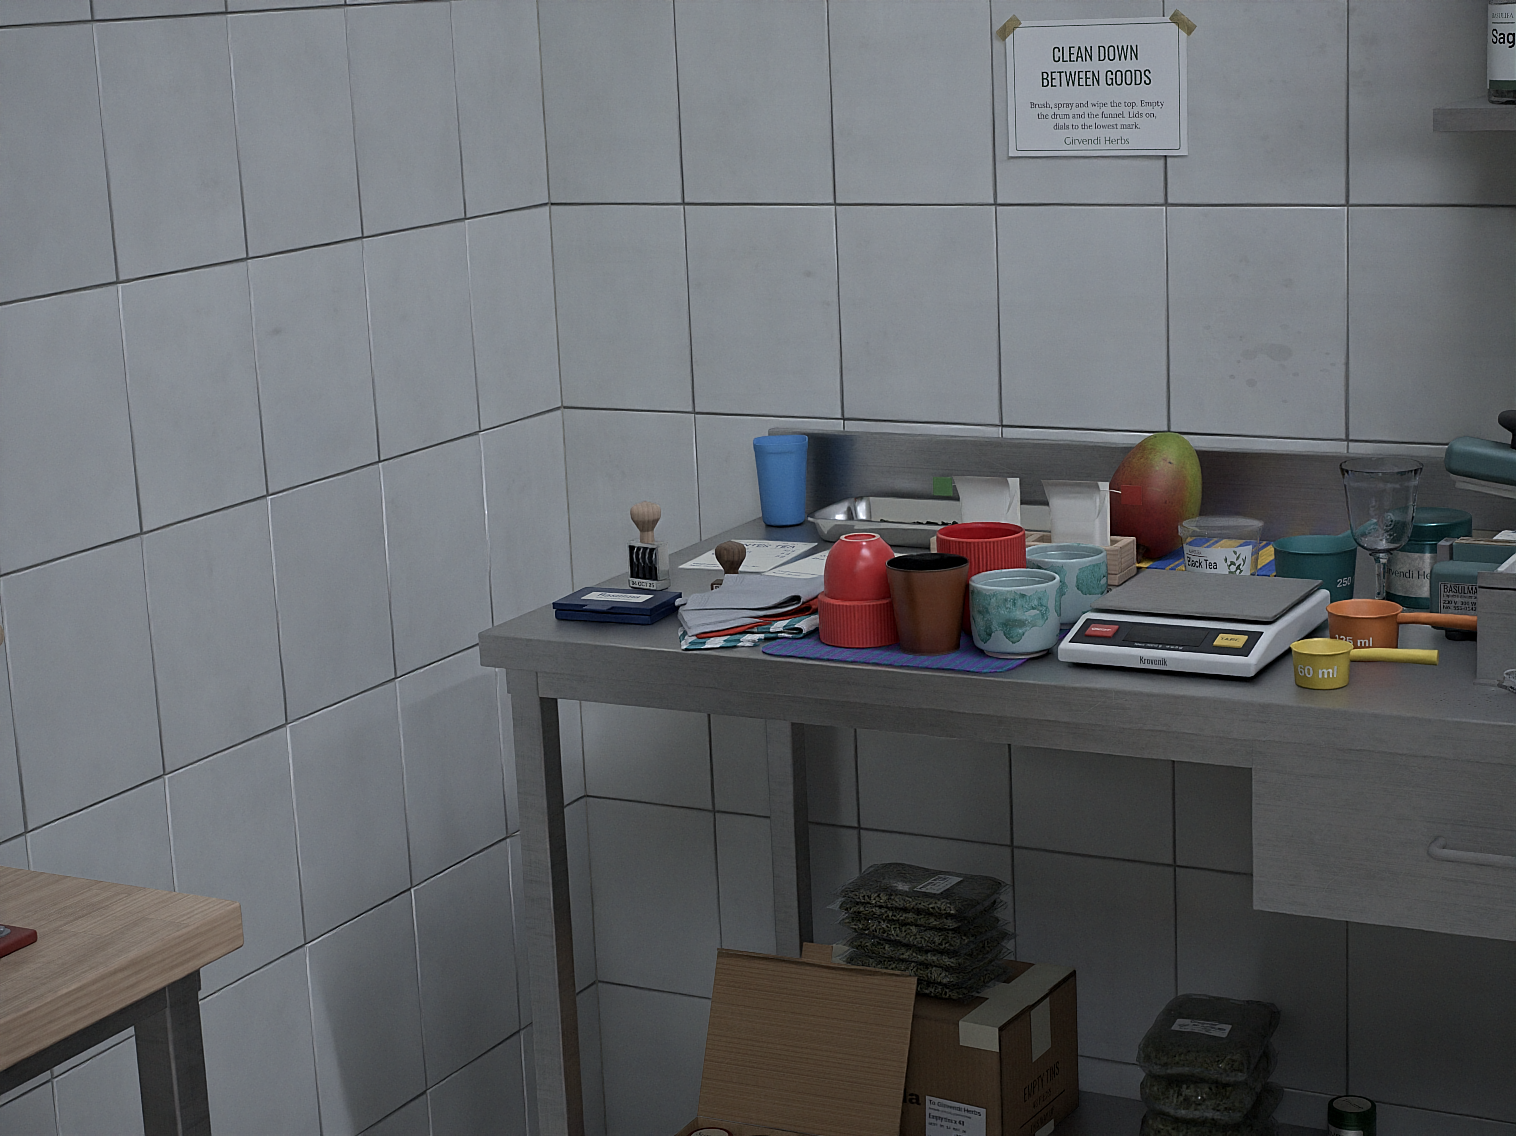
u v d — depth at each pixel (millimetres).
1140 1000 3277
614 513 3480
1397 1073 3143
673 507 3437
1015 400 3189
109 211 2733
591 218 3405
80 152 2692
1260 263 3018
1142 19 3020
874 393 3272
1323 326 3000
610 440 3460
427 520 3242
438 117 3211
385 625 3183
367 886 3184
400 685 3216
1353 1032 3157
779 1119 3080
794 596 2764
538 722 2853
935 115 3161
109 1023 1976
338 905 3137
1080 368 3143
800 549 3124
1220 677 2511
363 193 3094
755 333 3331
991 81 3123
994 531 2723
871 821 3398
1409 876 2423
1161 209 3058
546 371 3447
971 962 3140
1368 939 3125
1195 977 3236
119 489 2772
